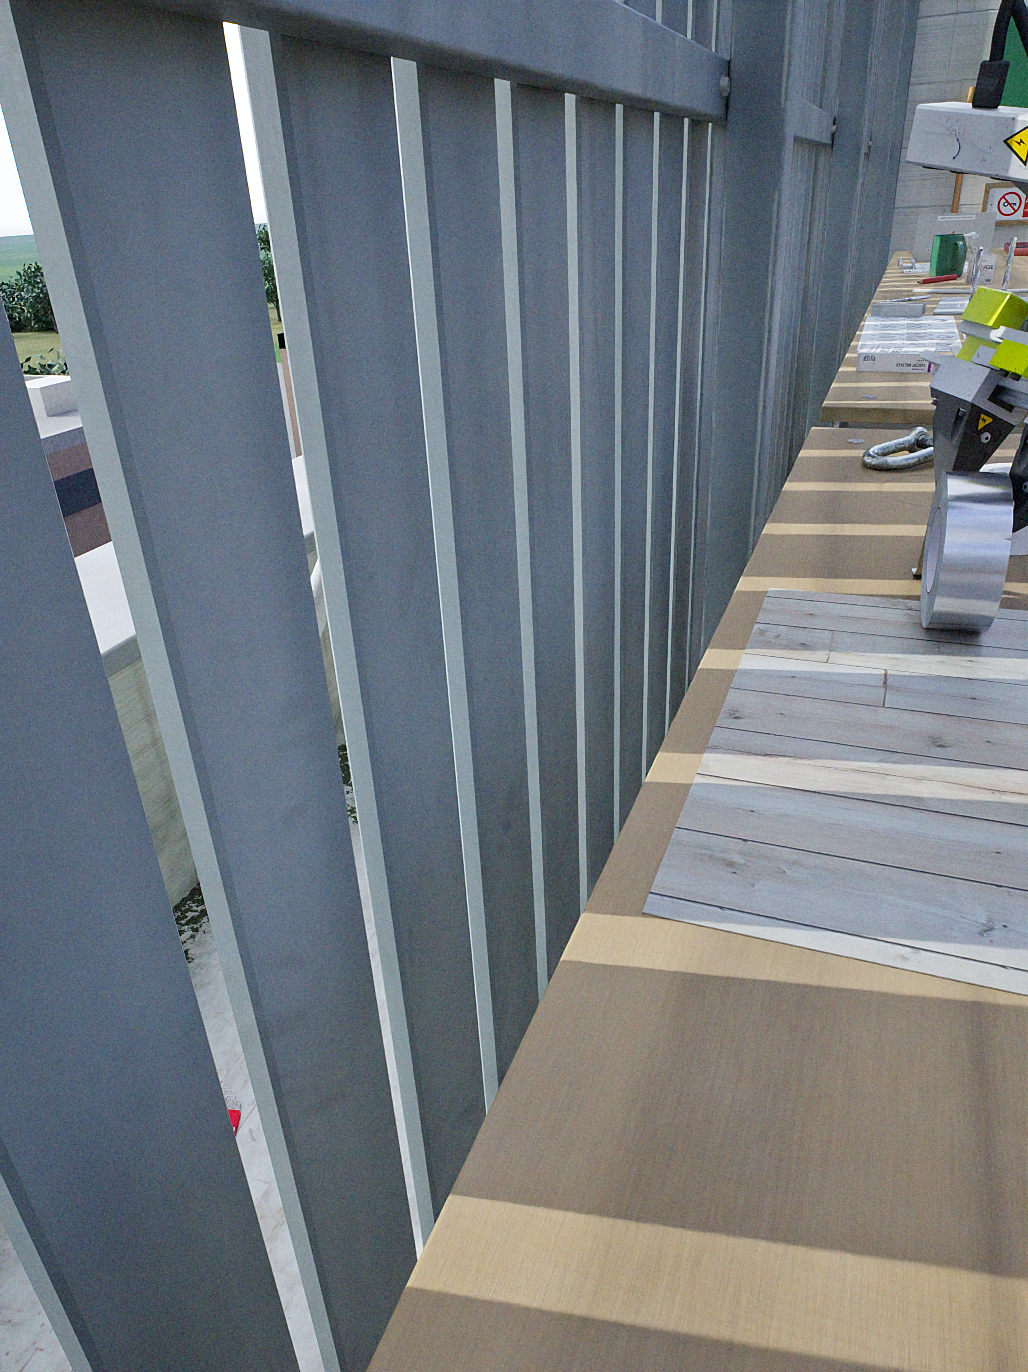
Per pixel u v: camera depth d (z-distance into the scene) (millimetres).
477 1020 688
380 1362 222
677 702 1277
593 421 761
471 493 557
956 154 441
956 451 569
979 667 514
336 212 393
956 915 344
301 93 361
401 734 512
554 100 597
